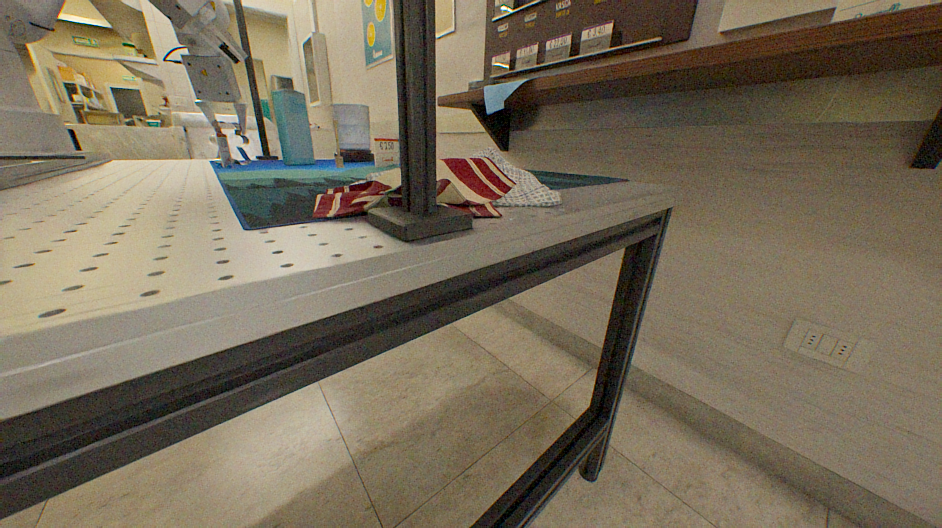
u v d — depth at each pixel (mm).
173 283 133
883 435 630
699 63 548
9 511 114
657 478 772
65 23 4918
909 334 581
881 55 457
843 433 675
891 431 621
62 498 701
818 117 612
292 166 748
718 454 837
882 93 549
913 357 582
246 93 7758
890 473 633
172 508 687
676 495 735
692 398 901
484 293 263
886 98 547
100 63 7541
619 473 782
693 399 899
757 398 783
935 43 403
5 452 117
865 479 662
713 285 809
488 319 1461
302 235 206
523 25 1080
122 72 7796
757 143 692
